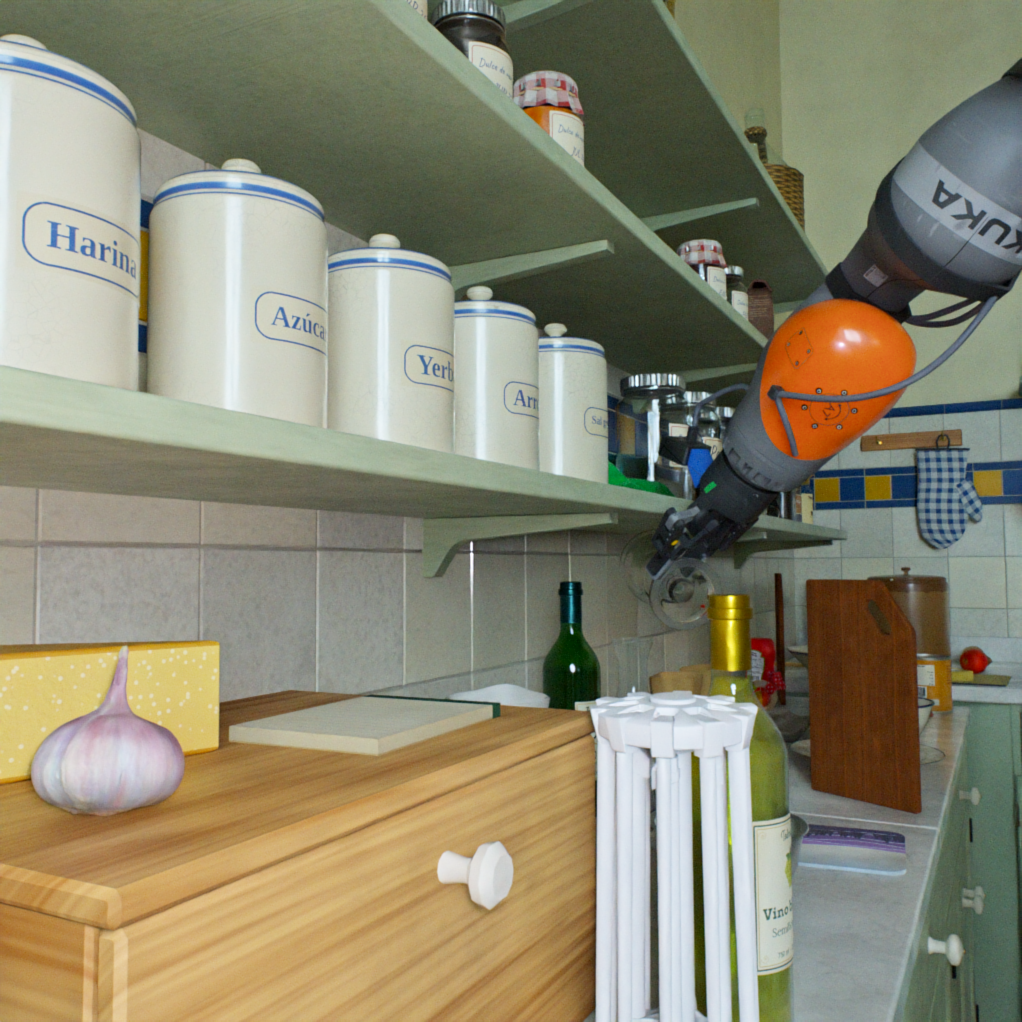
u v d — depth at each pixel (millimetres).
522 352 857
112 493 702
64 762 375
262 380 561
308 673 902
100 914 301
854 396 823
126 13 590
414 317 707
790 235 1833
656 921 856
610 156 1473
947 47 2864
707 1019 558
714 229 1797
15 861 332
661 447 1071
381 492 709
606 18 1101
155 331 572
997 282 794
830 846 1066
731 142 1427
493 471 696
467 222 952
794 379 873
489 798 522
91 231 441
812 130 3039
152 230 582
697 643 2031
